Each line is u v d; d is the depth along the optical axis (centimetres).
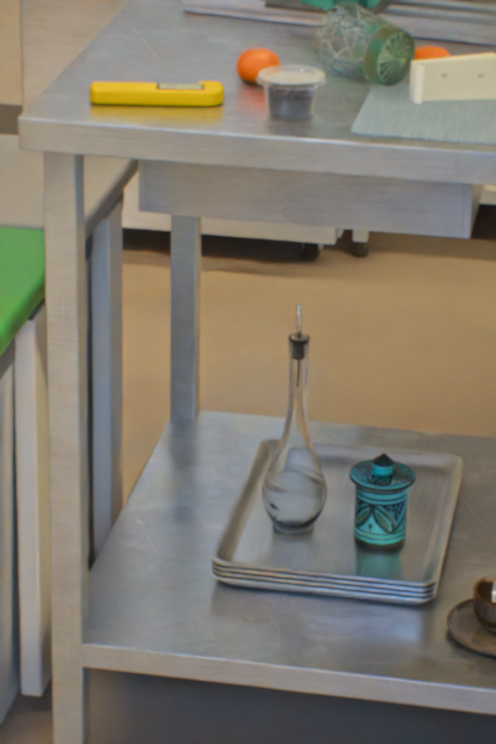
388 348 423.7
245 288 451.3
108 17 440.6
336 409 397.3
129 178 326.7
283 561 297.4
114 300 323.1
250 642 282.4
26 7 442.9
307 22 290.7
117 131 250.0
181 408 344.2
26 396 283.6
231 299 445.6
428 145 244.7
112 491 333.5
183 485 323.1
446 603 292.7
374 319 437.2
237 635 283.9
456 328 433.7
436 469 323.9
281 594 293.9
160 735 298.7
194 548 305.3
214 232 454.4
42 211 306.2
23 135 252.3
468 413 396.8
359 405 399.1
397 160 245.4
